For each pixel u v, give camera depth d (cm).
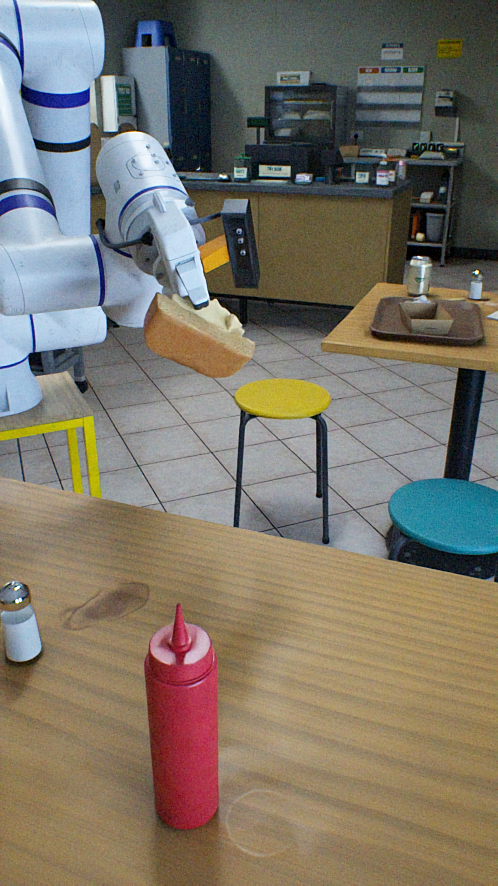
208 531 93.3
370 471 265.1
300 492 250.6
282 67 645.0
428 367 372.6
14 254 89.1
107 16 574.3
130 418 310.8
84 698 66.5
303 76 609.6
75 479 197.5
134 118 613.2
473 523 149.0
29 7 116.1
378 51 610.0
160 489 252.6
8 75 109.8
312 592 81.4
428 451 280.6
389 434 295.4
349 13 606.1
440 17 581.8
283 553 88.6
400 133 630.8
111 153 89.0
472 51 583.4
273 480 258.7
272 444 286.5
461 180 627.8
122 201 84.9
